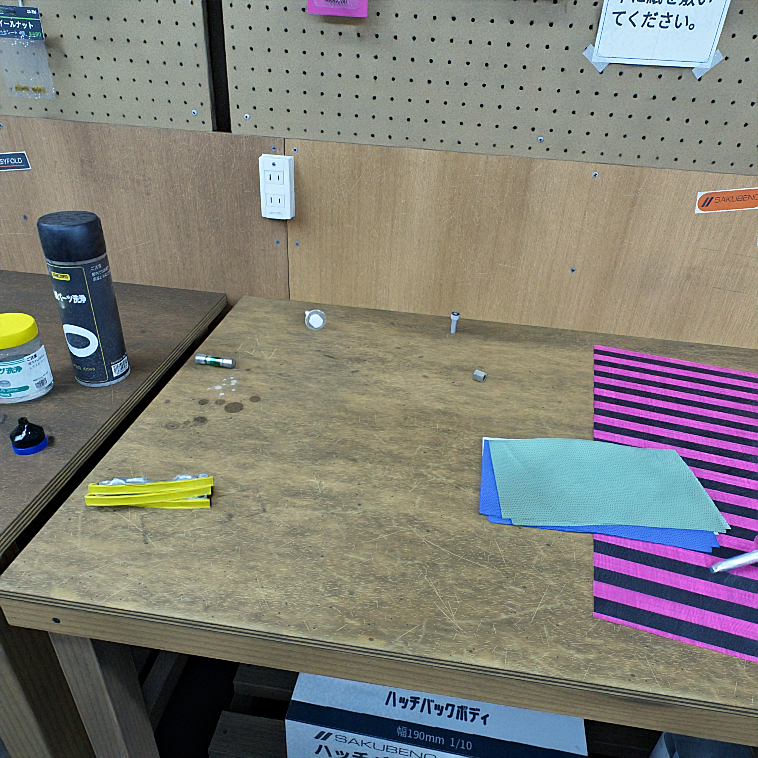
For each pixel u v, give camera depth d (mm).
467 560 532
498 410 744
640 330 944
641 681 441
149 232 973
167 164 911
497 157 840
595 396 782
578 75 775
